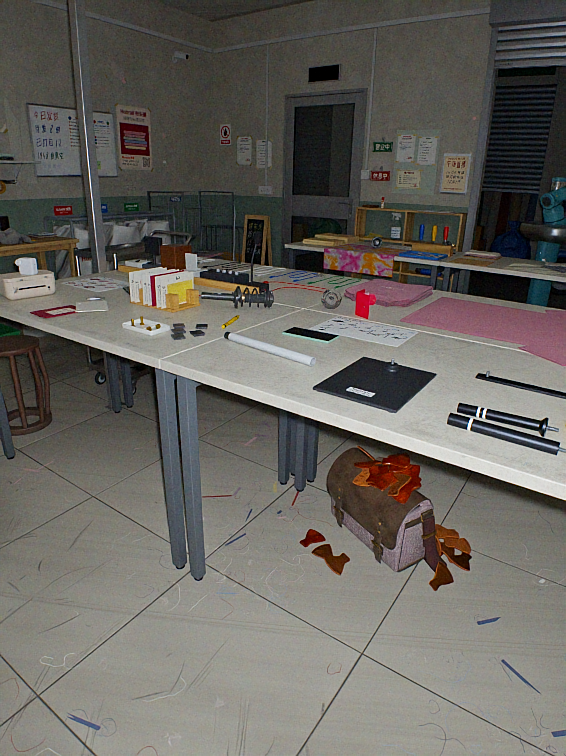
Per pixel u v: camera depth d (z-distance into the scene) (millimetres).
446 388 1110
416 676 1235
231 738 1078
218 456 2238
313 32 4496
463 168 4138
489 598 1483
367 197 4728
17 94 3690
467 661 1276
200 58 5100
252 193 5486
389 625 1388
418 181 4392
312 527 1792
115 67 4323
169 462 1410
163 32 4639
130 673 1222
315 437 1975
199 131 5352
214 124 5495
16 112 3721
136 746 1051
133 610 1413
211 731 1091
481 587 1525
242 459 2220
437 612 1432
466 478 2112
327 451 2306
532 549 1691
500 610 1438
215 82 5314
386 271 3230
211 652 1291
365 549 1686
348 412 981
